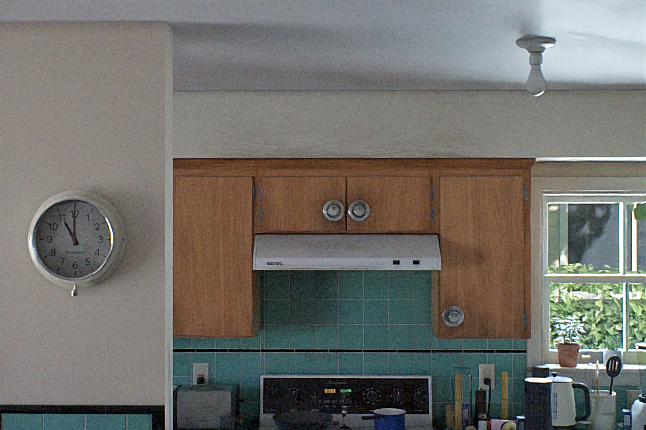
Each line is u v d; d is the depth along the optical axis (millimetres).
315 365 4420
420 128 4092
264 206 4124
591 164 4406
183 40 2913
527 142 4083
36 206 2625
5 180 2627
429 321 4410
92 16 2558
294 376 4370
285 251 4019
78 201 2582
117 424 2611
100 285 2621
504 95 4085
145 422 2609
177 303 4131
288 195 4122
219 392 4156
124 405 2612
